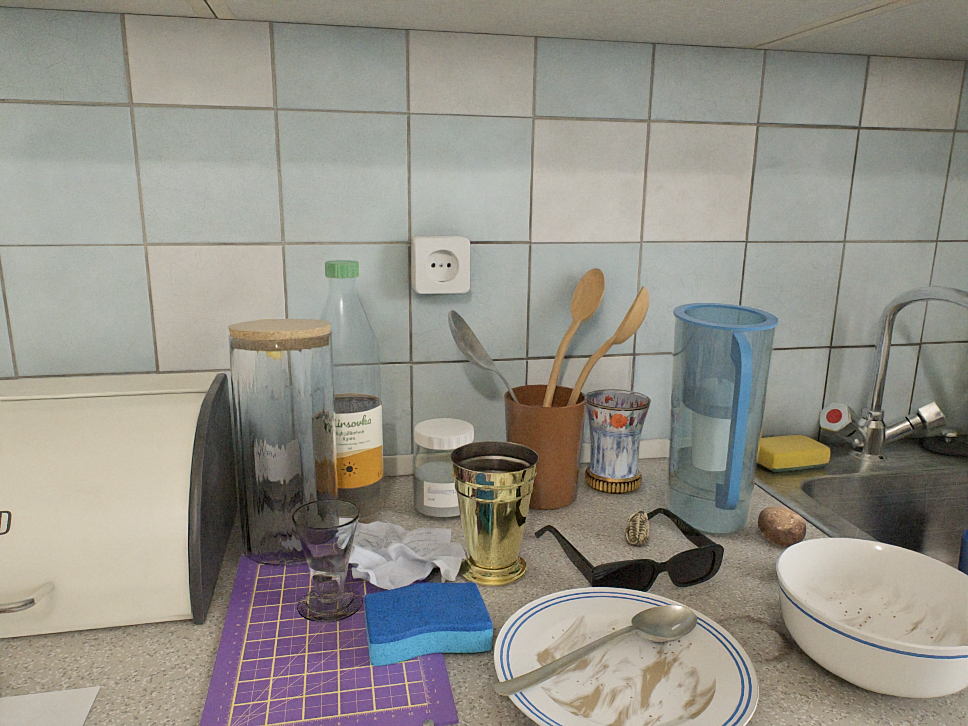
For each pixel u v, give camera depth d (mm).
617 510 853
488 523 671
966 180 1020
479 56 845
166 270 830
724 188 948
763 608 657
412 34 825
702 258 965
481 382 942
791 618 563
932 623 599
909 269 1036
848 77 947
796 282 1003
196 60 786
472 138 866
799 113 945
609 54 876
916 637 597
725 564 733
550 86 871
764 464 984
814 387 1050
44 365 828
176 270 833
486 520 670
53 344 825
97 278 818
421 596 614
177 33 776
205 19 779
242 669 561
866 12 721
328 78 818
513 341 938
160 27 772
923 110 981
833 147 966
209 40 784
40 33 751
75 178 789
